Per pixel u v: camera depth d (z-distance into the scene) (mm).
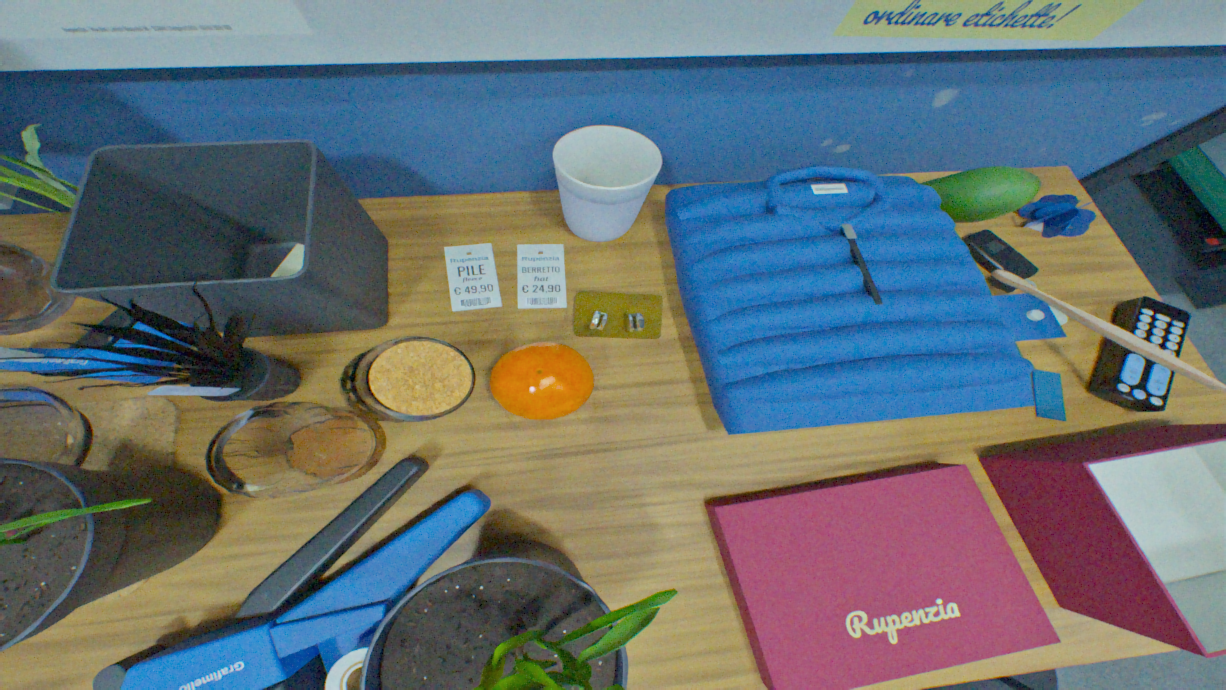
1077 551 291
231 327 257
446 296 376
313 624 252
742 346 307
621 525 316
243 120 306
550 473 327
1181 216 1614
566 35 249
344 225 295
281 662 246
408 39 243
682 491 327
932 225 350
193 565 294
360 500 286
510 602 216
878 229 344
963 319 325
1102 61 327
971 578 292
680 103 329
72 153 322
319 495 313
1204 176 1480
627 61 287
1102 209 1607
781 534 296
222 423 328
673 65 294
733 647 292
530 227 406
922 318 320
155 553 249
